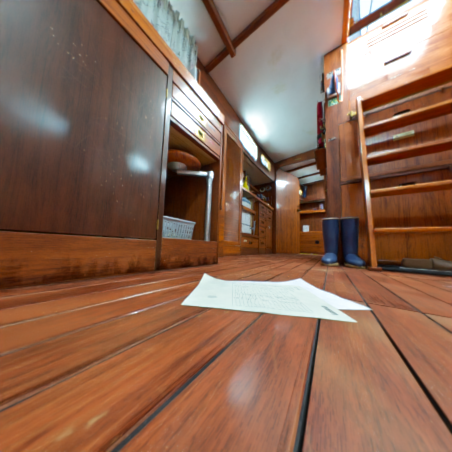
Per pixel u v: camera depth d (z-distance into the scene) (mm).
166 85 676
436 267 859
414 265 903
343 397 116
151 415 100
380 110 1234
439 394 122
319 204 4468
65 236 402
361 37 1345
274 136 2540
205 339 180
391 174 1153
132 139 545
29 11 361
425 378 137
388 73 1223
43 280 369
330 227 1206
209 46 1413
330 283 513
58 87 397
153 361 143
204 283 433
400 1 1213
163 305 274
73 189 416
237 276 570
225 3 1176
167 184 1297
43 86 376
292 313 259
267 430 93
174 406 104
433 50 1097
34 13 367
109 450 82
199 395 113
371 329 220
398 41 1206
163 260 636
